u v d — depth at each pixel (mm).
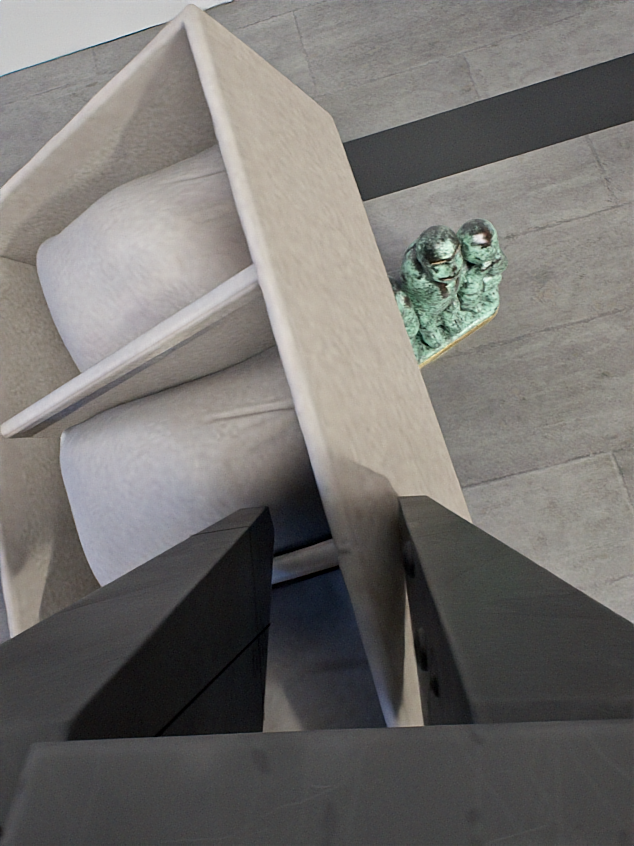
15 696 52
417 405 177
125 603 75
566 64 330
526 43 337
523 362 291
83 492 170
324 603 159
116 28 374
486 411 288
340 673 145
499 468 280
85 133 184
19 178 194
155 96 178
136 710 58
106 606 75
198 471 146
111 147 192
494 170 320
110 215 171
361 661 146
